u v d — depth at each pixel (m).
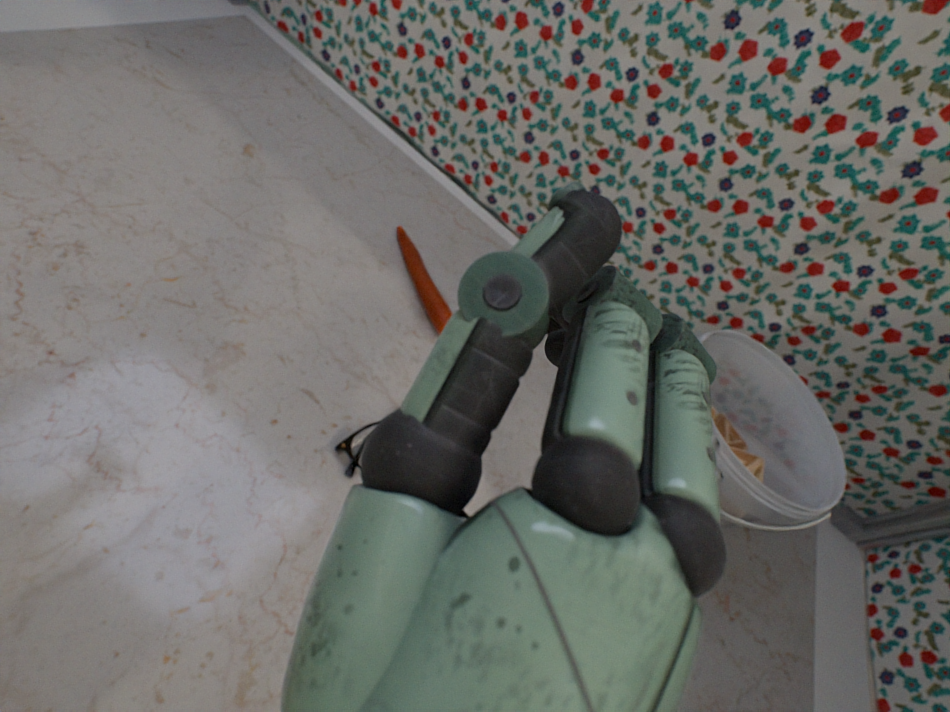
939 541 0.650
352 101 0.757
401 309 0.581
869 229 0.532
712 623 0.539
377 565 0.062
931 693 0.547
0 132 0.479
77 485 0.360
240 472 0.412
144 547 0.358
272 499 0.411
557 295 0.077
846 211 0.527
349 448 0.448
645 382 0.077
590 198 0.077
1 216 0.438
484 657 0.054
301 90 0.715
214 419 0.425
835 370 0.626
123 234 0.478
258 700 0.341
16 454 0.355
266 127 0.643
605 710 0.054
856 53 0.458
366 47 0.709
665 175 0.602
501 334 0.073
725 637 0.537
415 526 0.064
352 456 0.447
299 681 0.061
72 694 0.307
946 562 0.624
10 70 0.521
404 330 0.566
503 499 0.065
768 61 0.495
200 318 0.467
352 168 0.674
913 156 0.477
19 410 0.369
